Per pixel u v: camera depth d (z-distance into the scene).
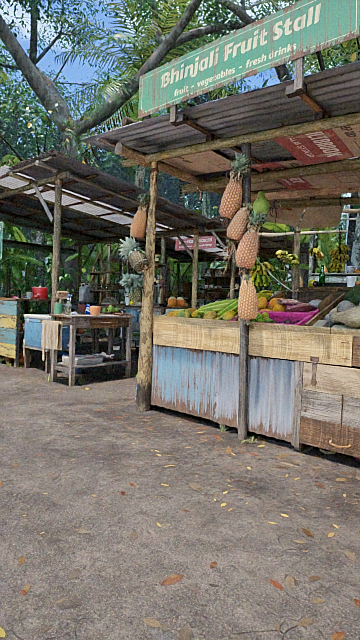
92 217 6.392
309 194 3.927
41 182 4.741
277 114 2.517
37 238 9.403
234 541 1.536
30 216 6.985
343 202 4.041
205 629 1.098
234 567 1.377
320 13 1.947
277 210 4.792
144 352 3.332
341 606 1.196
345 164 3.035
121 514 1.708
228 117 2.657
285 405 2.603
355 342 2.279
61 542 1.485
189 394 3.112
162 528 1.611
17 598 1.184
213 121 2.740
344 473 2.207
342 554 1.464
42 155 4.315
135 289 3.262
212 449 2.534
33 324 5.100
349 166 3.024
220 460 2.356
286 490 1.987
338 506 1.833
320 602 1.210
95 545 1.477
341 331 2.356
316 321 2.659
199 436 2.779
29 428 2.806
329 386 2.375
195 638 1.065
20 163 4.553
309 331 2.483
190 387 3.110
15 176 4.777
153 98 2.701
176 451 2.479
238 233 2.609
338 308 2.664
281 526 1.652
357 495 1.943
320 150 2.960
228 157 3.473
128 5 10.599
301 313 2.836
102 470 2.155
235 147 3.114
